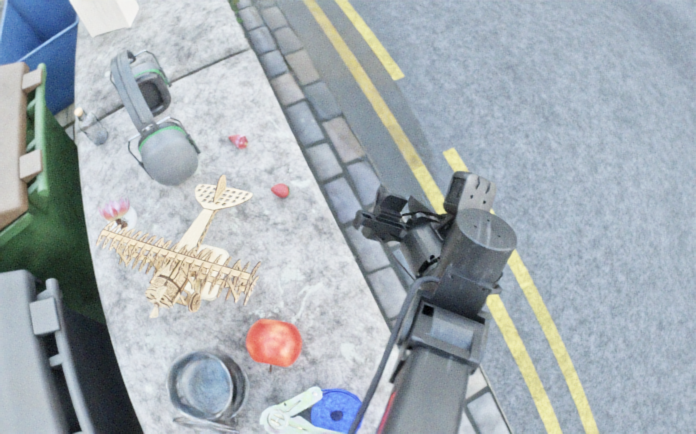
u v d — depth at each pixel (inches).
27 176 25.97
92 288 43.53
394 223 18.47
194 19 33.07
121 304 24.05
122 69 20.52
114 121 29.31
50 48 41.20
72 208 36.28
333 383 22.08
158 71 26.45
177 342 23.16
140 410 21.56
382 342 22.88
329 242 25.12
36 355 20.48
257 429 21.25
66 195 35.76
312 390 20.85
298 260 24.74
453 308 14.68
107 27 32.99
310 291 24.03
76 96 30.95
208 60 31.22
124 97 20.63
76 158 42.23
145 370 22.52
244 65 30.45
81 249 36.15
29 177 26.20
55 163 35.20
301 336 23.06
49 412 19.02
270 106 28.90
